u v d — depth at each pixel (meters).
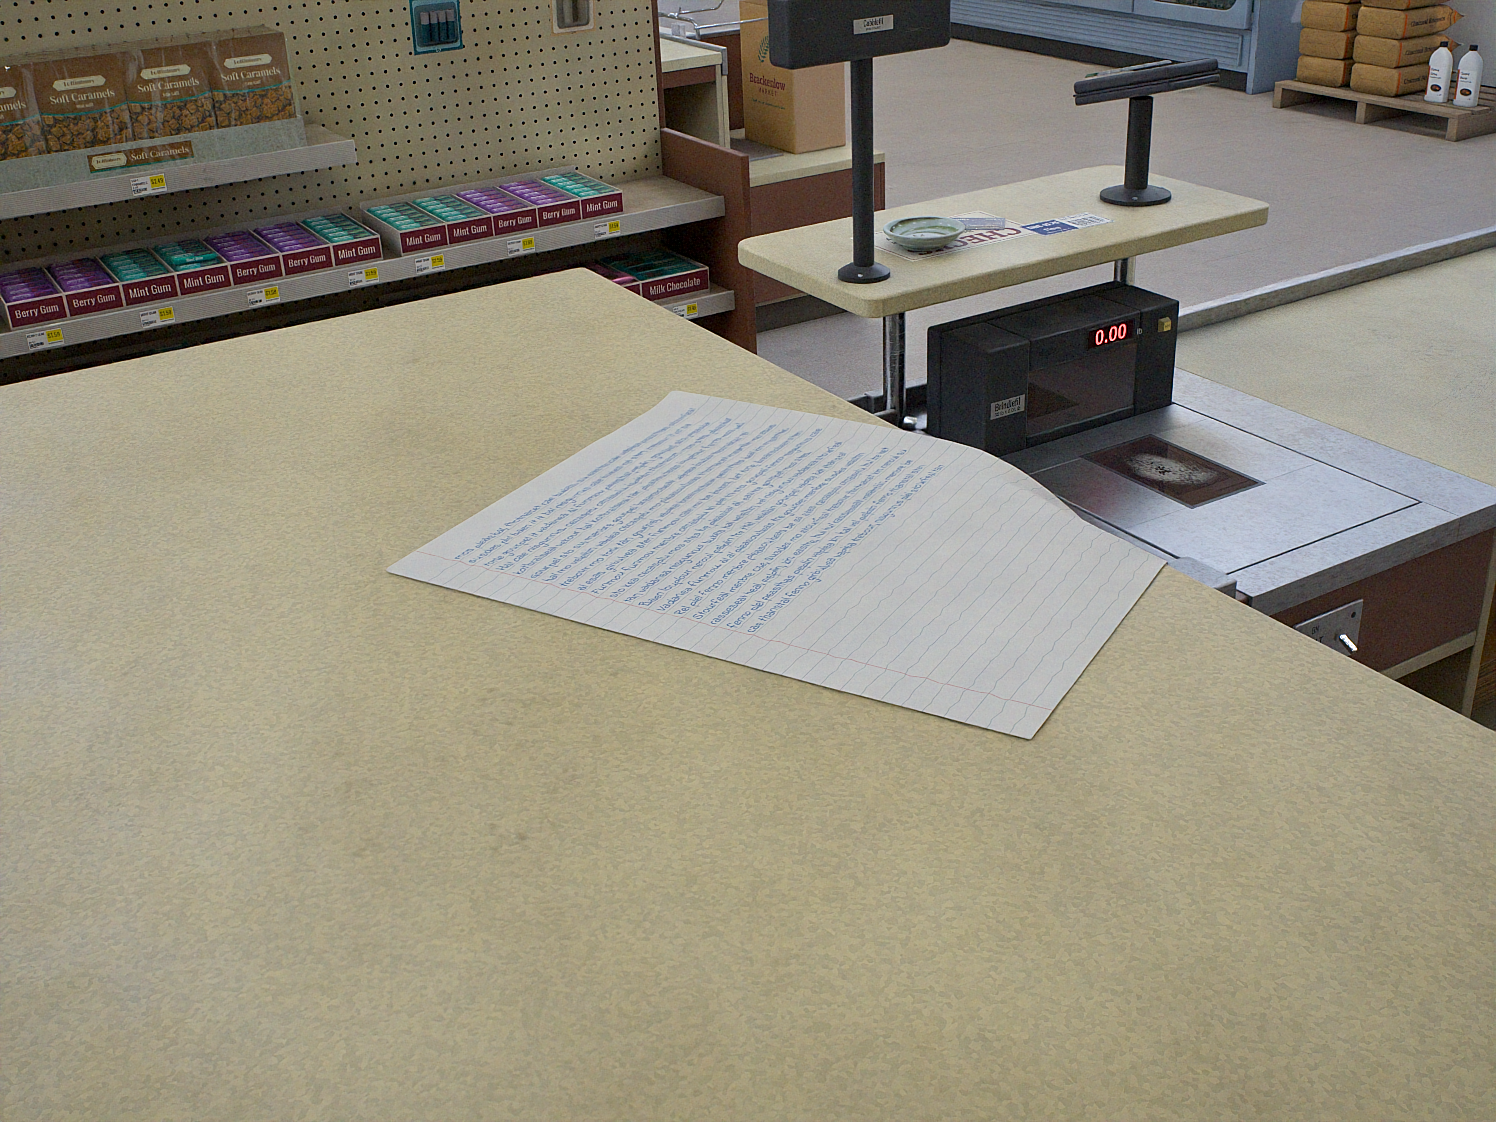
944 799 0.500
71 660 0.604
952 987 0.425
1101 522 1.729
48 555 0.687
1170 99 7.868
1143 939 0.438
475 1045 0.413
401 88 2.913
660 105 3.198
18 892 0.479
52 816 0.513
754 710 0.551
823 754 0.526
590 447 0.764
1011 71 8.706
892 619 0.602
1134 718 0.537
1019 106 7.878
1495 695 2.090
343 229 2.793
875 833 0.486
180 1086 0.405
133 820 0.509
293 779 0.526
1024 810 0.493
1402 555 1.674
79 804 0.519
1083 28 8.735
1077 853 0.473
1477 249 2.541
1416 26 7.028
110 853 0.494
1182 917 0.446
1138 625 0.592
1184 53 8.156
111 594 0.651
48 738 0.555
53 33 2.591
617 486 0.723
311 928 0.458
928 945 0.440
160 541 0.694
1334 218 5.867
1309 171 6.494
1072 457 1.887
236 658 0.600
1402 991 0.416
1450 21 7.129
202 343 2.847
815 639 0.591
